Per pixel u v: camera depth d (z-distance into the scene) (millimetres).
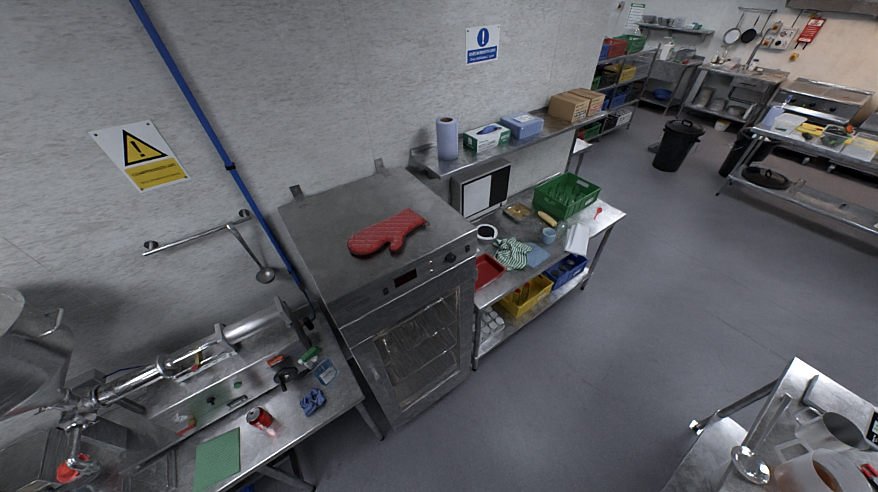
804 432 1114
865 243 3221
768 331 2469
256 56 979
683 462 1609
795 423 1180
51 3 699
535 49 1646
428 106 1457
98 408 1016
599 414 2034
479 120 1697
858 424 1141
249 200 1188
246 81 1000
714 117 5737
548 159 2326
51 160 838
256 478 1636
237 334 1200
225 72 956
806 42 4436
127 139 905
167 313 1272
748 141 3823
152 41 828
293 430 1274
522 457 1862
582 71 1981
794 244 3221
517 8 1441
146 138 930
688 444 1898
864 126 3847
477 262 1813
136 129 905
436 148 1593
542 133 1719
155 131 933
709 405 2064
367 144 1382
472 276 1326
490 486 1760
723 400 2086
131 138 909
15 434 1174
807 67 4560
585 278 2595
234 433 1261
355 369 2279
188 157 1021
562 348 2385
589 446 1900
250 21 924
